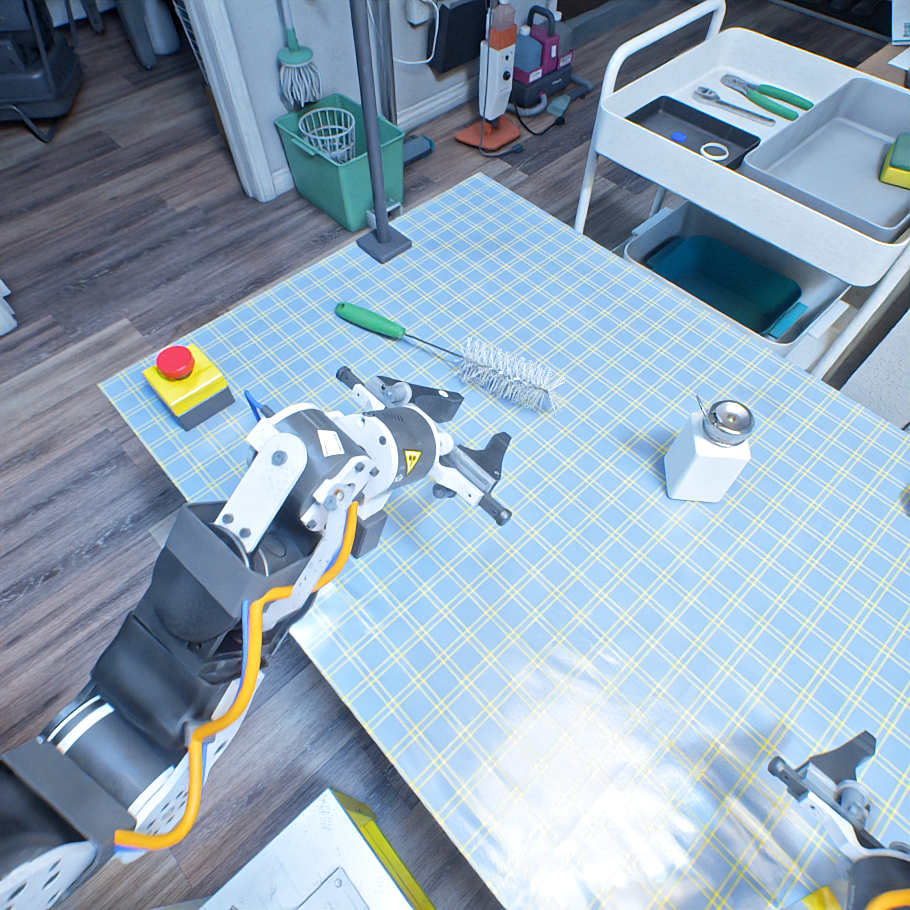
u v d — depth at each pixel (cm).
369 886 74.1
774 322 115.2
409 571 62.2
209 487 67.7
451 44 229.0
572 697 55.5
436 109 257.5
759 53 107.5
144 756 34.6
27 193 229.8
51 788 31.0
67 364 182.7
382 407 45.5
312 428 34.5
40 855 27.4
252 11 183.8
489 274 86.9
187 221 220.4
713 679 56.3
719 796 51.1
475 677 56.4
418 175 236.0
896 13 119.6
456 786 51.6
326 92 217.8
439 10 219.4
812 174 93.6
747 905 47.1
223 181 233.9
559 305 83.5
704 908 47.0
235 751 124.9
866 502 66.6
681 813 50.5
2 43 219.8
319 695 130.9
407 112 248.2
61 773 32.1
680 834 49.7
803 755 52.8
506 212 94.8
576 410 73.5
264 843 116.1
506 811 50.6
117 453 165.2
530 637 58.5
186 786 35.4
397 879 100.9
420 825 117.7
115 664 33.8
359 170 199.5
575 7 316.3
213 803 119.8
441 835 116.8
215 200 227.3
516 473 68.6
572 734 53.8
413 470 40.5
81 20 310.6
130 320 192.9
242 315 82.4
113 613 140.8
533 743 53.4
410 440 39.8
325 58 209.6
